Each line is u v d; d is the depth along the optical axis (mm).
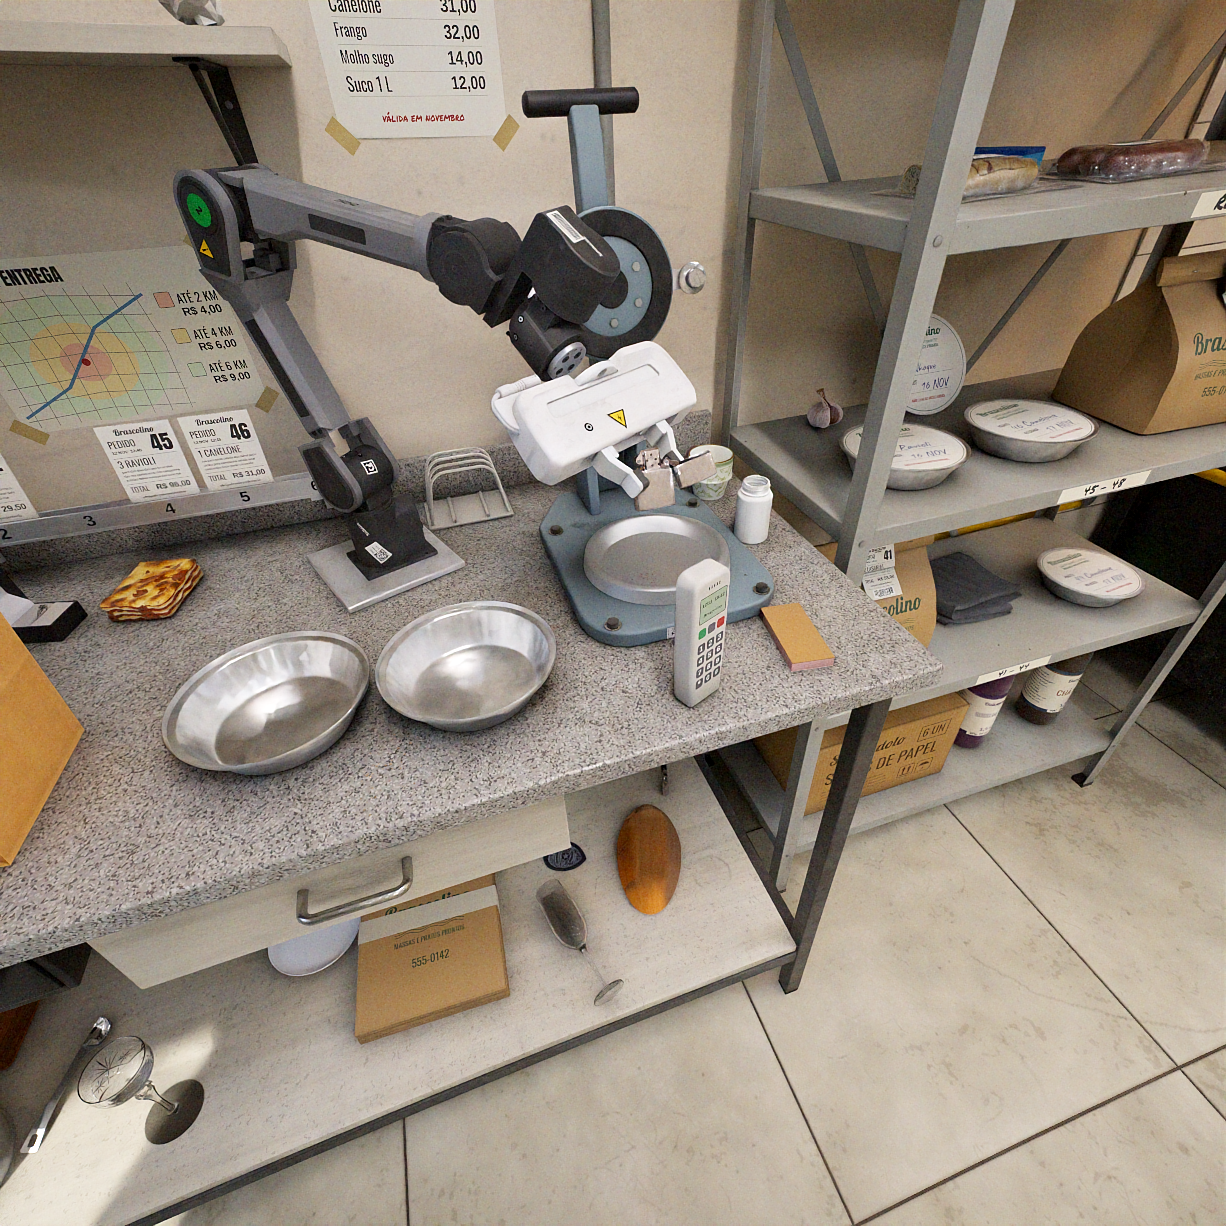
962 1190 1047
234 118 770
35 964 571
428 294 939
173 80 741
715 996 1270
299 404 738
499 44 809
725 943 1153
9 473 757
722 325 1108
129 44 562
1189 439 1031
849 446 968
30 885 531
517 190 900
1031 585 1358
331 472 757
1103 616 1271
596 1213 1036
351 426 786
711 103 916
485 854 676
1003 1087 1148
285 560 903
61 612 784
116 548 923
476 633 741
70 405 883
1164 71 1105
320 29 753
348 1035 1063
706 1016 1244
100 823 574
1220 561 1535
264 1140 964
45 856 551
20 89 713
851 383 1261
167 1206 926
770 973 1300
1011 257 1214
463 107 830
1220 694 1600
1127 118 1131
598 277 524
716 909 1201
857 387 1271
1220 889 1415
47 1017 1109
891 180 936
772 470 1015
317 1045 1054
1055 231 680
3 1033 1045
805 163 1001
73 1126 991
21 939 499
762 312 1117
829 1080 1160
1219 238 1335
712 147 947
